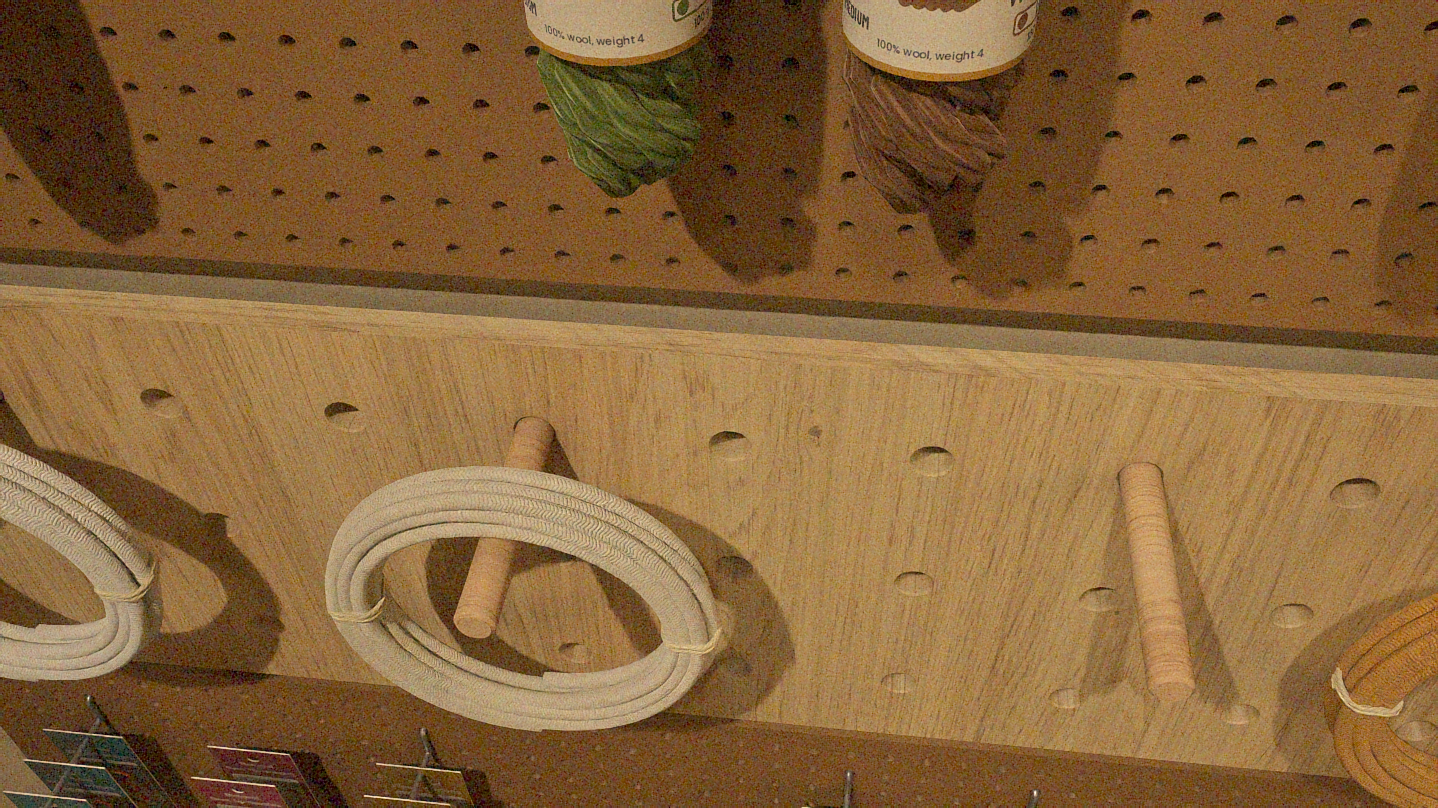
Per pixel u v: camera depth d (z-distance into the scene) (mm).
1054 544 648
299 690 876
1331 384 562
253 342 612
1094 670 723
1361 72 457
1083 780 835
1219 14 474
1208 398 563
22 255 641
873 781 870
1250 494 604
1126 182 502
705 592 602
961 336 604
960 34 362
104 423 671
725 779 893
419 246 571
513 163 532
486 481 567
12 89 536
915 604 699
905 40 367
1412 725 741
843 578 690
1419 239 505
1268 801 826
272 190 558
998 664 731
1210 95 471
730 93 495
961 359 578
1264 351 588
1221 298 538
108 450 687
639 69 388
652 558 574
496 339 594
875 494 637
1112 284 539
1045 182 507
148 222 581
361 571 605
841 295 562
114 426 672
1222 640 689
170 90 526
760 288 565
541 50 404
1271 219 506
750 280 562
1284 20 473
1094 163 498
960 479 621
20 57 523
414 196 551
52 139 552
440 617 766
